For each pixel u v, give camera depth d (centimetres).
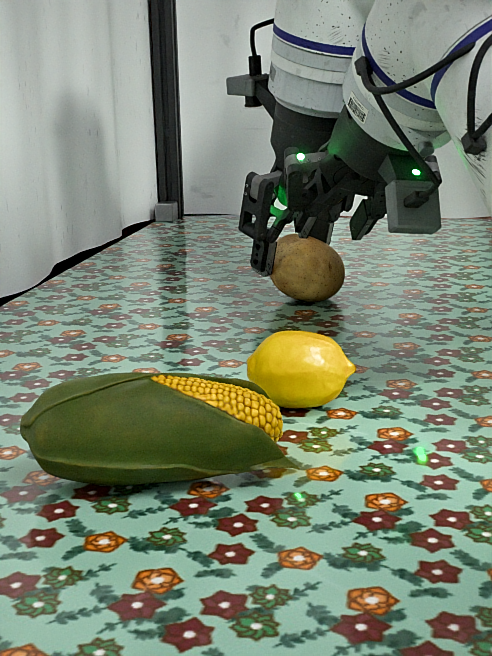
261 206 83.6
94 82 117.8
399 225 66.9
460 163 135.6
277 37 79.4
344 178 76.3
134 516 48.3
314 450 56.0
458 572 42.4
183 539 45.8
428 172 62.8
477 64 52.3
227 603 40.3
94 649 37.3
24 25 98.2
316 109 79.9
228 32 138.2
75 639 38.0
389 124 66.3
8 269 95.7
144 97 137.0
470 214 137.7
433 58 57.3
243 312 87.7
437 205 68.0
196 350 76.3
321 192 78.9
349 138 71.3
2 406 64.5
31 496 50.8
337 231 129.1
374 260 109.6
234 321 84.7
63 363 73.6
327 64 77.6
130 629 38.6
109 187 124.3
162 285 99.3
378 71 63.6
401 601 40.2
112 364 73.1
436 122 65.3
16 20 95.2
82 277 103.9
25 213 97.5
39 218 102.3
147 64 136.8
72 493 51.0
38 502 50.1
